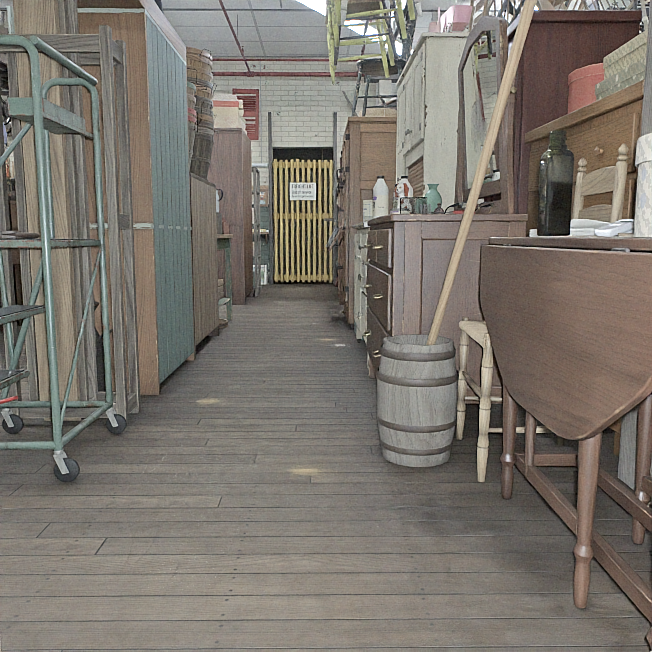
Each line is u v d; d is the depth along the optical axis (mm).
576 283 1113
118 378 2438
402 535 1561
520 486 1868
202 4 7216
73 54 2380
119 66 2443
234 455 2131
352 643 1147
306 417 2579
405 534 1566
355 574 1381
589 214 2039
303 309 6401
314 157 10966
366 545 1511
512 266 1480
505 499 1776
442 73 3176
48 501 1760
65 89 2359
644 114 1678
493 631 1182
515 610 1248
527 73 2935
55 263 2412
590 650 1128
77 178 2442
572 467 2022
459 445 2234
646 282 876
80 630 1184
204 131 4183
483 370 1854
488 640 1155
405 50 4802
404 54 4807
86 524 1620
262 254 9747
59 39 2269
